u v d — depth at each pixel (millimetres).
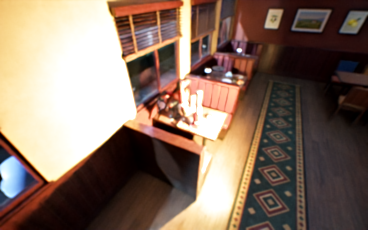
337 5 4365
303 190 2536
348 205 2355
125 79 2041
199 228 2158
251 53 5793
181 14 2644
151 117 2803
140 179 2738
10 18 1038
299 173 2771
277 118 3962
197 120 2520
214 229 2146
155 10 2062
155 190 2582
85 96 1638
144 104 2575
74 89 1522
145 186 2638
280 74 5908
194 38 3289
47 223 1664
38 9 1143
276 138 3430
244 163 2956
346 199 2422
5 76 1094
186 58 3331
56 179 1621
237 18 5600
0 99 1105
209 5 3498
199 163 1882
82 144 1767
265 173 2782
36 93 1273
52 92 1368
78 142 1717
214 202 2420
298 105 4388
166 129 3446
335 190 2534
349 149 3170
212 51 4606
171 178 2506
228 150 3202
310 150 3167
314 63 5270
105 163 2147
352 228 2129
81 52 1481
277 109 4259
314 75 5445
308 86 5244
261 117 4003
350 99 3446
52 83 1349
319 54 5088
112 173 2328
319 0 4470
